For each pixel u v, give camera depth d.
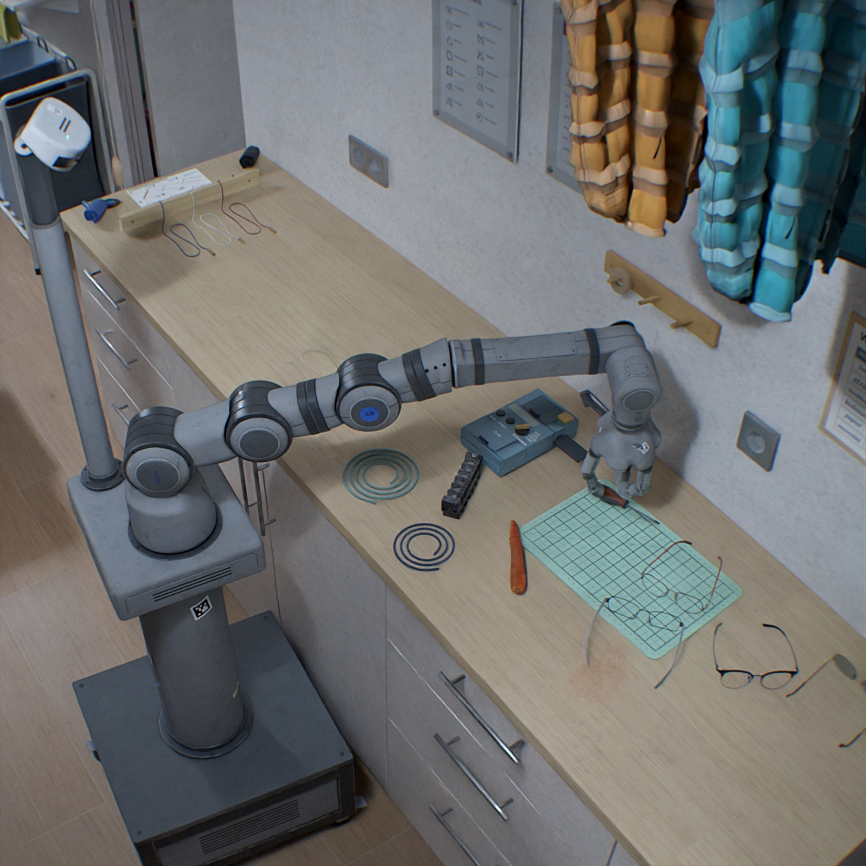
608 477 2.045
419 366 1.736
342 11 2.348
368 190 2.615
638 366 1.667
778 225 1.053
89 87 4.078
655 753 1.623
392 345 2.359
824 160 1.051
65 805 2.639
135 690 2.505
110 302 2.683
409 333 2.386
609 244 1.941
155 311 2.501
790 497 1.789
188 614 2.057
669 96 1.134
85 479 2.102
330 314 2.451
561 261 2.089
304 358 2.344
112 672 2.544
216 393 2.311
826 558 1.762
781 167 1.008
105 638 3.003
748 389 1.778
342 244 2.654
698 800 1.558
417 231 2.505
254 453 1.816
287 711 2.444
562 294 2.133
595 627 1.802
